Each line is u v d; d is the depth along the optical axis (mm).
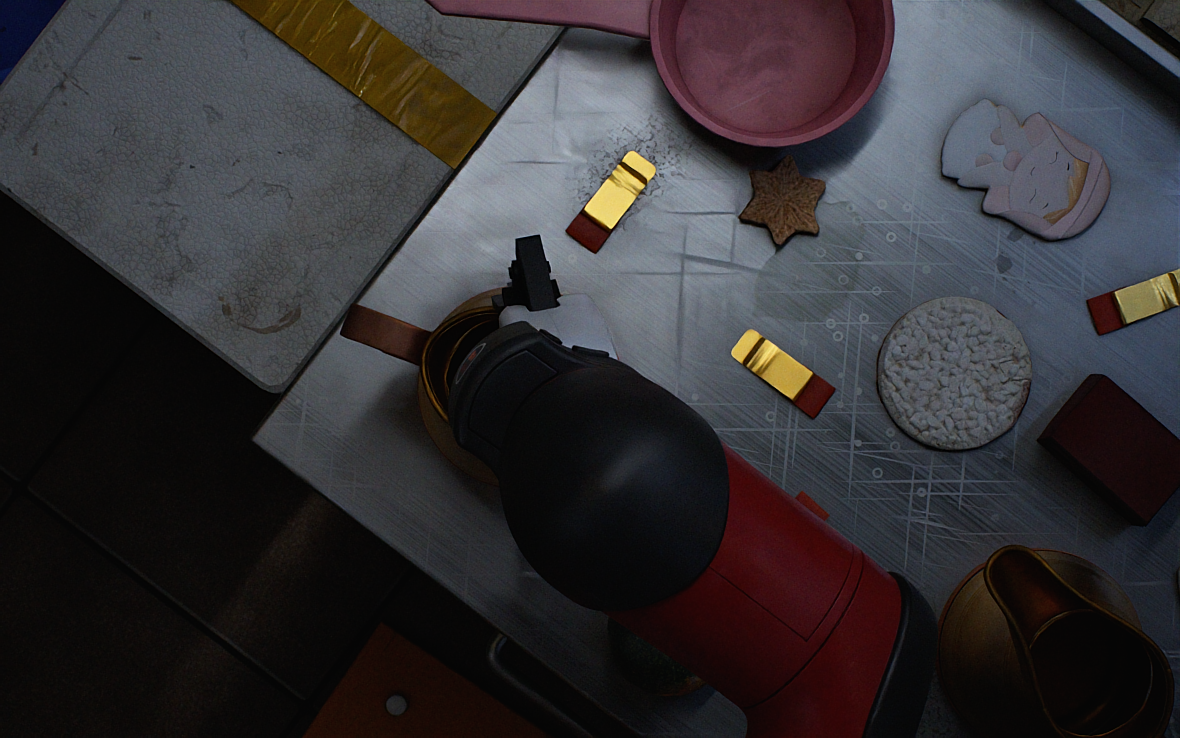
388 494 1862
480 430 1399
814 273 1861
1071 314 1858
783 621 1306
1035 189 1850
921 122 1863
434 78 2139
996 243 1860
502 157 1866
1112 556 1853
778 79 1862
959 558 1855
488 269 1864
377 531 1861
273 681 2642
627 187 1861
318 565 2641
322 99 2143
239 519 2644
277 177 2142
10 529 2647
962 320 1848
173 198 2143
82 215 2141
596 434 1293
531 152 1866
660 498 1283
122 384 2649
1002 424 1847
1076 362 1857
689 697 1855
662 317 1862
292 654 2640
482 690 2621
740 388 1860
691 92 1861
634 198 1860
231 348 2136
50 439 2648
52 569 2645
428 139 2138
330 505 2643
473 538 1860
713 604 1302
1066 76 1862
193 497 2645
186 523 2644
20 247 2653
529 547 1311
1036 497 1855
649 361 1861
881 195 1862
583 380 1346
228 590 2642
